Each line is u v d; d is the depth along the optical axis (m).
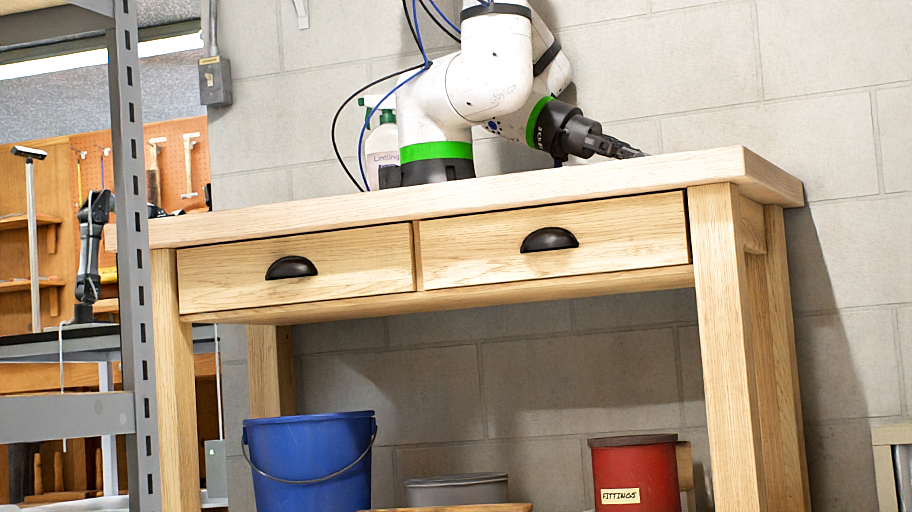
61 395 1.476
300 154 3.358
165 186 7.305
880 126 2.921
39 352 5.191
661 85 3.078
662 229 2.557
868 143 2.927
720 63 3.038
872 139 2.924
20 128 8.583
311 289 2.783
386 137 3.147
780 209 2.914
